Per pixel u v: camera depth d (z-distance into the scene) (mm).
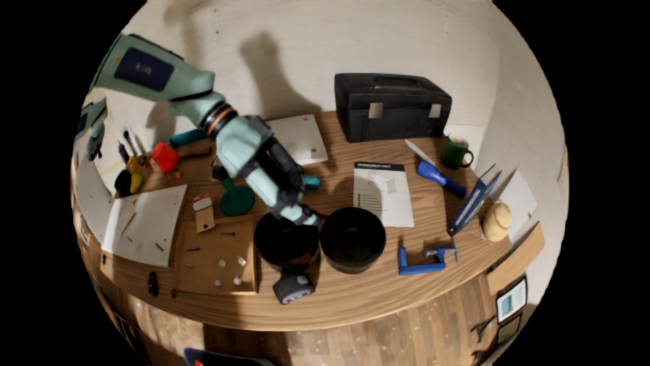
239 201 501
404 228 445
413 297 331
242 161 258
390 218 465
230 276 380
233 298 349
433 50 647
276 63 670
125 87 117
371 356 735
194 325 824
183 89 218
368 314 322
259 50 617
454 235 411
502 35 364
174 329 750
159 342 586
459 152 508
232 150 254
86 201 246
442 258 360
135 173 561
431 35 590
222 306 333
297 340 839
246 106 779
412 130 648
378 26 583
